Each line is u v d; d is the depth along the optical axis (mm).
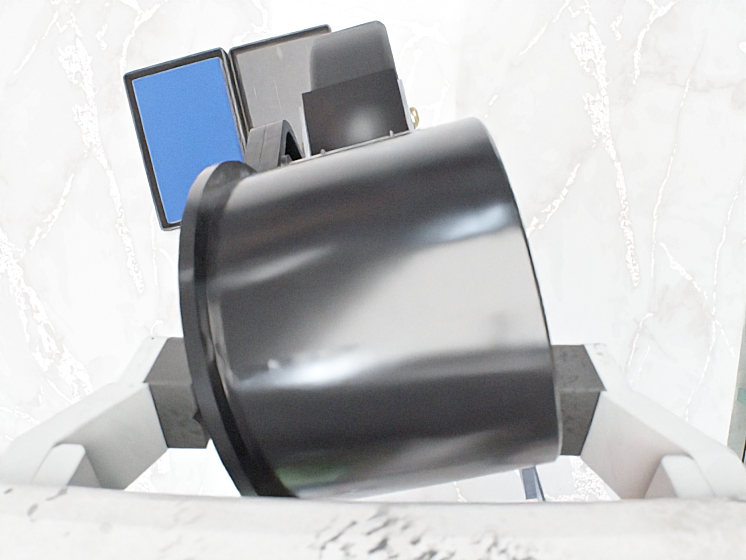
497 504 67
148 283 381
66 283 381
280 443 90
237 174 117
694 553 59
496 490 405
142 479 404
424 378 84
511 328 81
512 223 82
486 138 92
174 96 349
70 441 85
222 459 86
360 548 60
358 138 173
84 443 88
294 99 360
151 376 99
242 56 355
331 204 91
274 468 92
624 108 363
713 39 355
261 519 64
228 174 111
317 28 348
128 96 347
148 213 374
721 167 369
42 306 384
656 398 394
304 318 85
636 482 94
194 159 355
